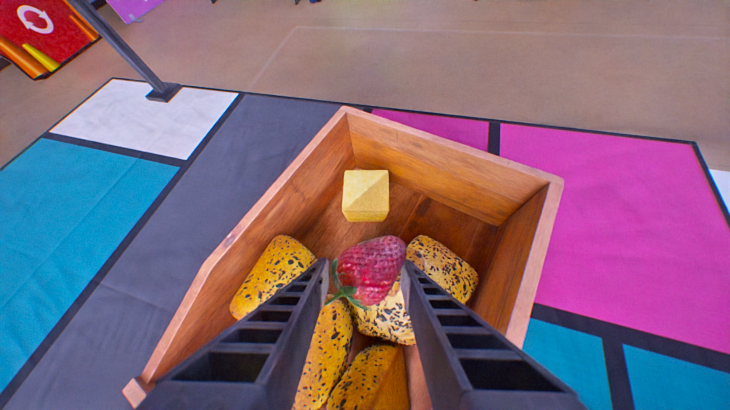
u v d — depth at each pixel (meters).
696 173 0.318
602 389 0.223
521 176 0.218
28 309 0.324
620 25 1.885
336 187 0.344
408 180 0.326
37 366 0.286
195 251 0.340
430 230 0.310
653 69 1.608
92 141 0.490
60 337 0.300
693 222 0.288
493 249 0.275
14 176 0.462
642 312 0.249
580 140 0.364
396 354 0.195
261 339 0.074
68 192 0.425
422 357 0.088
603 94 1.545
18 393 0.274
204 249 0.340
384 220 0.324
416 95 1.733
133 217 0.382
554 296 0.265
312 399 0.172
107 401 0.261
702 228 0.283
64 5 2.518
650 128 1.377
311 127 0.441
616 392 0.221
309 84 1.938
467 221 0.311
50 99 2.257
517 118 1.522
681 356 0.229
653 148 0.343
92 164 0.455
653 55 1.675
